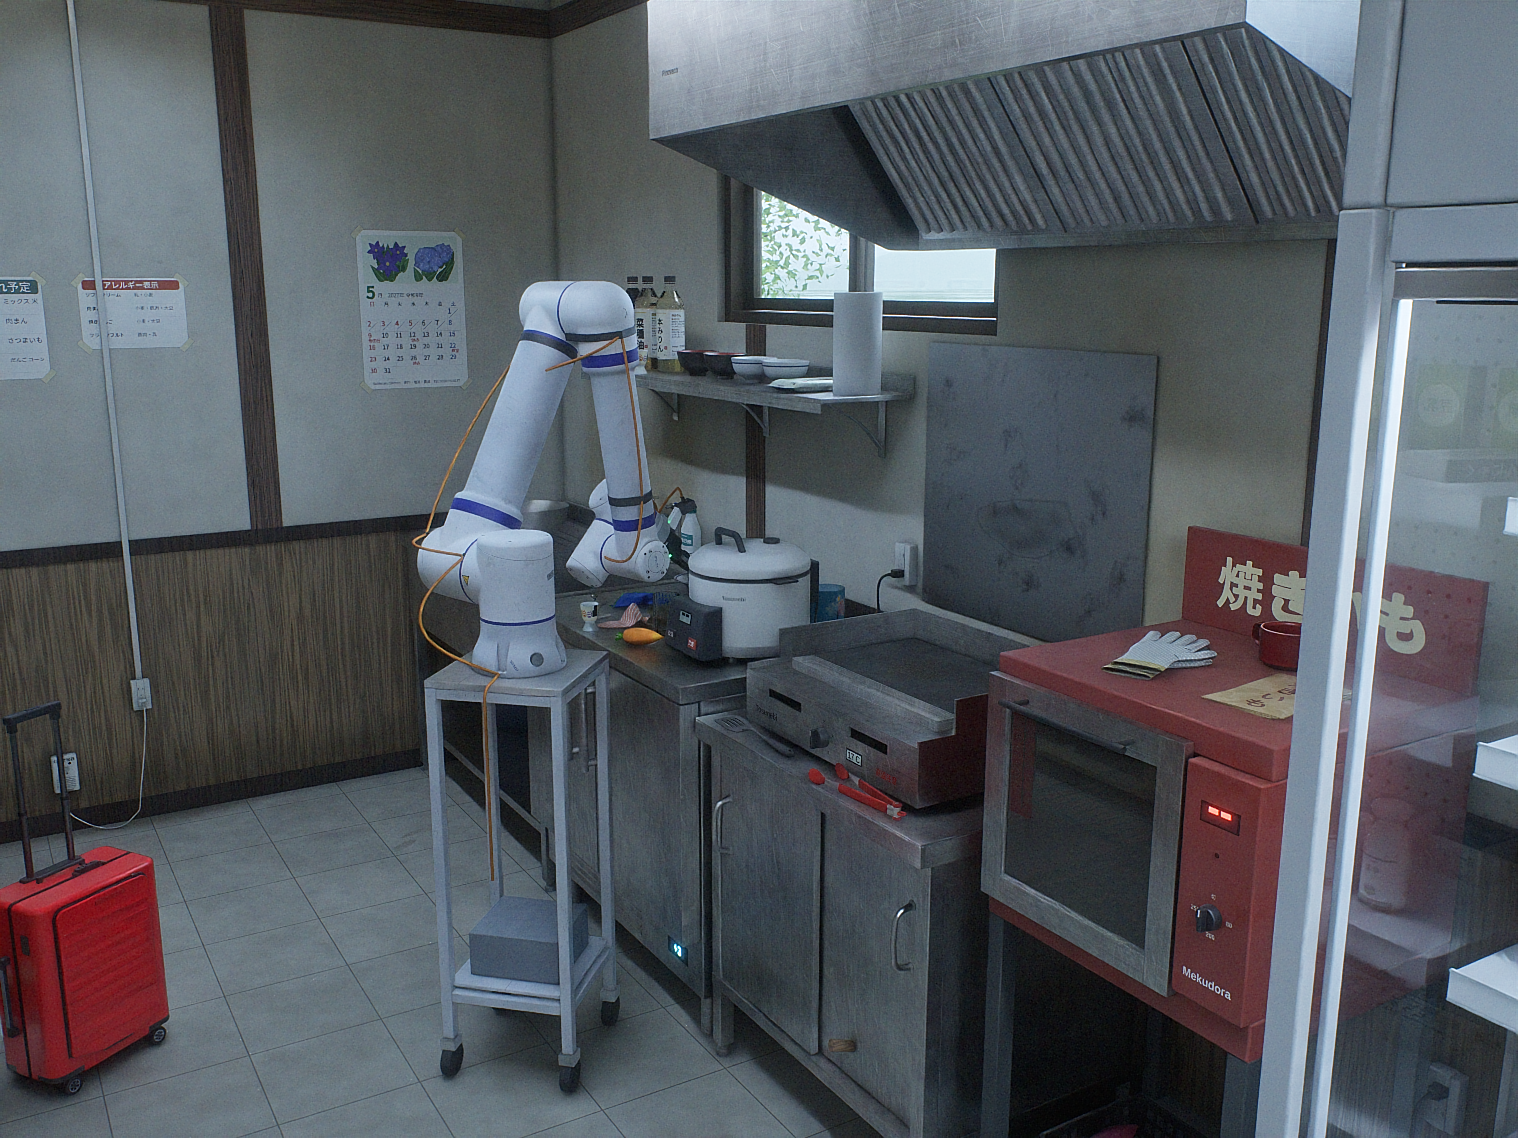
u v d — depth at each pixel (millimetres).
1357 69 1254
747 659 3061
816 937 2626
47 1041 2828
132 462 4174
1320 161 1996
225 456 4312
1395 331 1288
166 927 3638
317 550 4519
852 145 2826
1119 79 2172
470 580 2813
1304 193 2057
